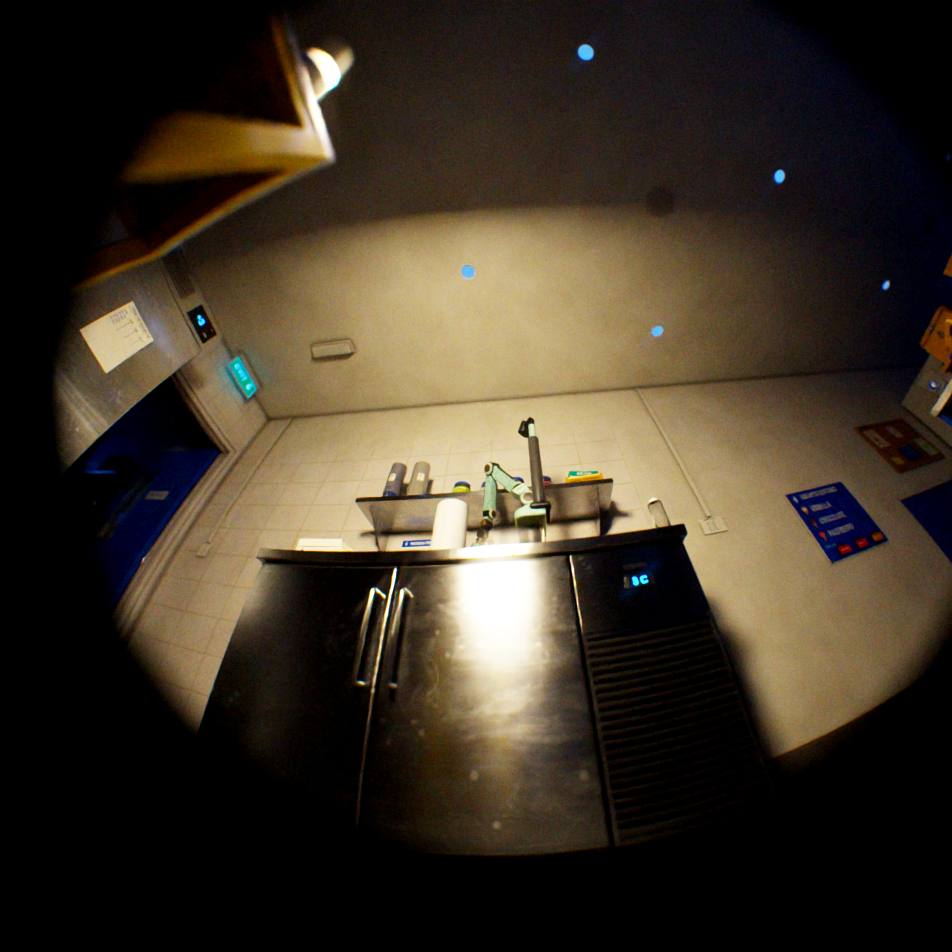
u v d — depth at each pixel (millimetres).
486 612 820
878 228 1949
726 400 2562
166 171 150
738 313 2393
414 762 514
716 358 2643
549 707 621
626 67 1395
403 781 478
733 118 1553
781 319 2446
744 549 1510
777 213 1918
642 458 2101
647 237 2012
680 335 2483
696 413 2448
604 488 1599
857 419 2240
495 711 617
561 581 887
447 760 524
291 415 2643
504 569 925
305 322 2151
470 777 496
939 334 1021
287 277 1939
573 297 2237
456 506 1157
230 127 185
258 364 2305
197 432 2526
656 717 588
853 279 2233
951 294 2323
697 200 1872
